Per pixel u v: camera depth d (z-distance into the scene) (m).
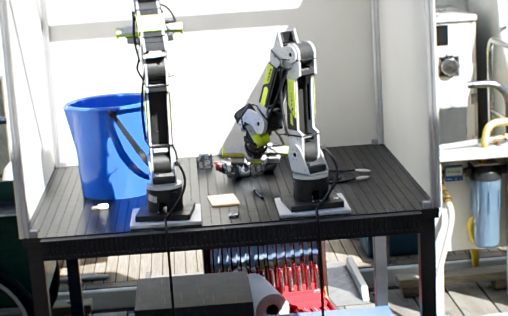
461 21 6.715
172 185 3.149
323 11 3.888
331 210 3.128
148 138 3.139
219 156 3.944
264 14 3.879
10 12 3.156
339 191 3.373
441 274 4.561
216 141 3.958
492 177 4.539
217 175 3.669
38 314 3.137
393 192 3.322
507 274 4.778
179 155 3.961
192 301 3.590
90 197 3.472
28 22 3.509
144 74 3.053
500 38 6.582
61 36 3.856
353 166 3.674
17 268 4.010
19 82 3.244
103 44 3.869
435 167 3.104
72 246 3.062
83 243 3.065
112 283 5.277
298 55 3.100
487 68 6.461
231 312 3.555
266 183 3.524
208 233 3.075
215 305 3.547
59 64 3.875
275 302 4.267
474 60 6.767
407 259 5.353
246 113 3.312
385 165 3.660
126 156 3.416
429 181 3.129
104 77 3.892
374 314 3.980
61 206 3.403
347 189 3.390
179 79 3.908
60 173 3.840
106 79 3.894
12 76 2.992
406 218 3.100
